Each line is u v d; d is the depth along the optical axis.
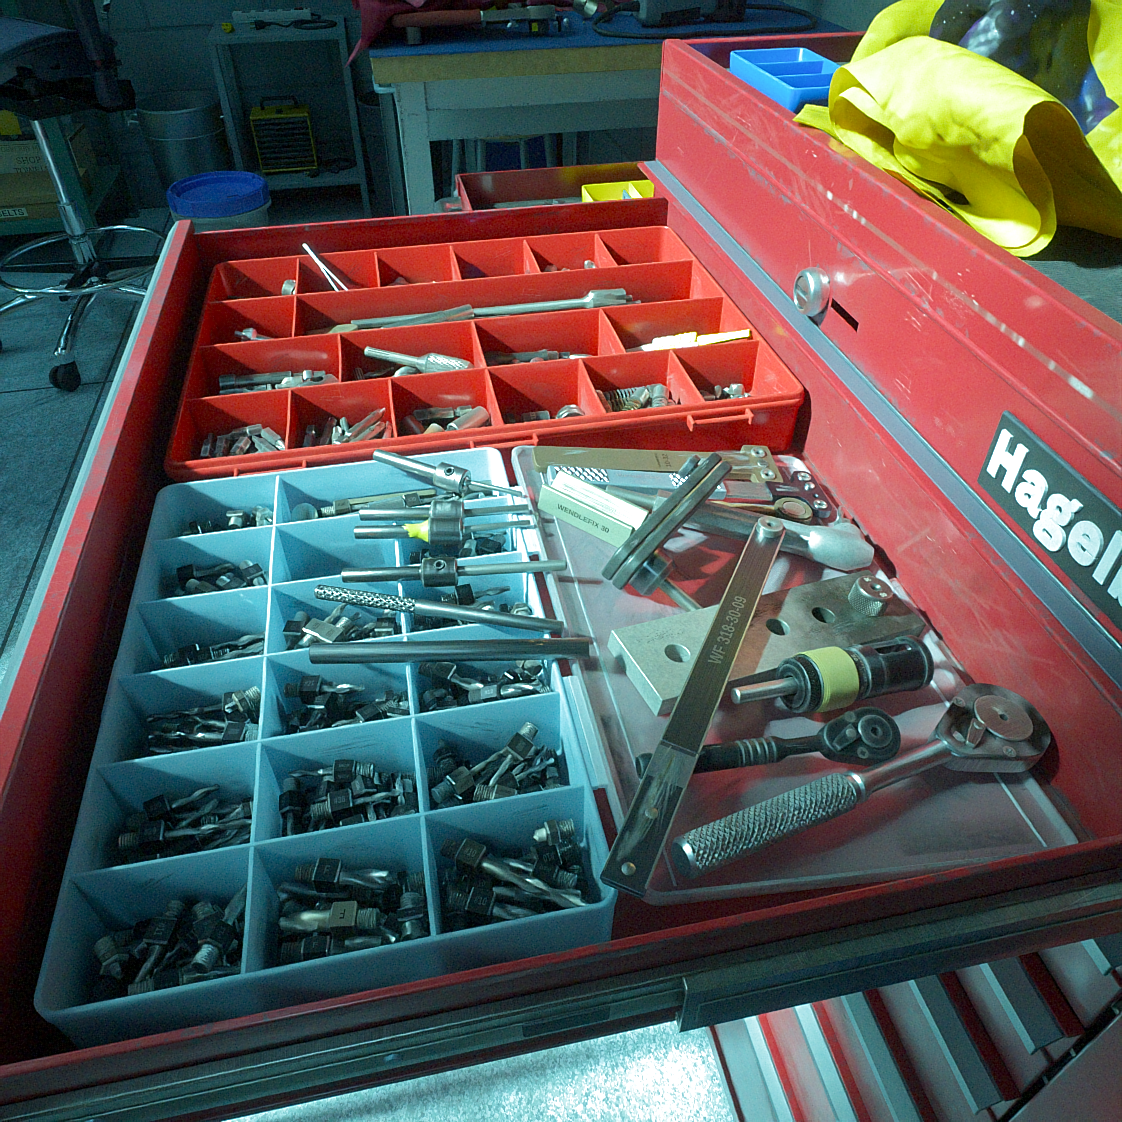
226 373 0.545
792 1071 0.697
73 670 0.325
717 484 0.395
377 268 0.621
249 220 2.710
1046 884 0.266
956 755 0.317
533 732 0.325
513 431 0.460
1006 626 0.348
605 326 0.560
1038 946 0.270
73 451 2.090
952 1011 0.428
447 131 1.458
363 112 2.939
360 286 0.659
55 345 2.507
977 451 0.359
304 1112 1.024
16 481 1.997
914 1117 0.481
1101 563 0.295
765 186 0.521
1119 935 0.306
